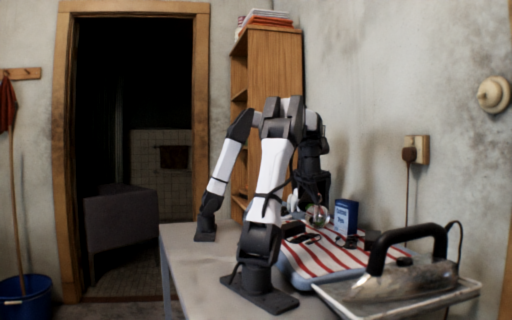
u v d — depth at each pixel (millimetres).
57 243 1908
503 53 571
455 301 492
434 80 787
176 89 4489
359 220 1179
